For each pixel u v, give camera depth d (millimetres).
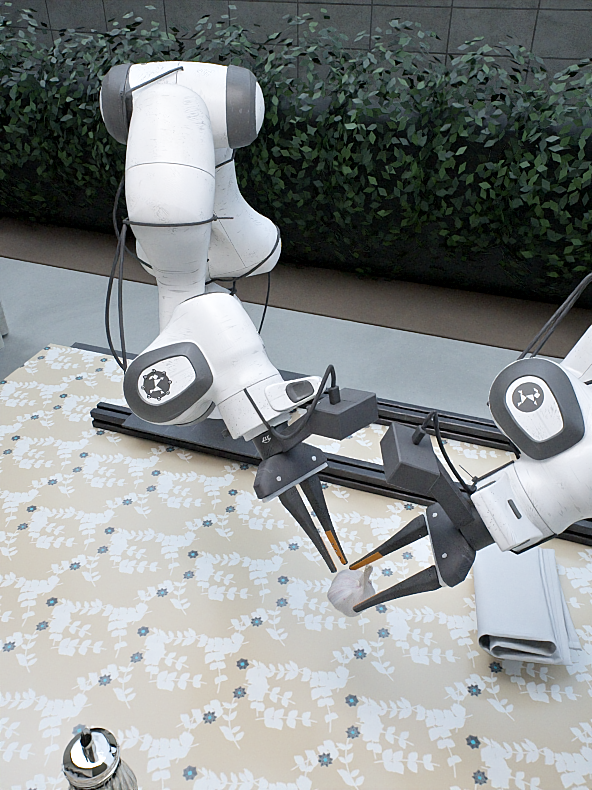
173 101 843
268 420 832
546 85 3497
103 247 4121
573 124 3036
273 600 1093
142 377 831
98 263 3936
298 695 963
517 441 749
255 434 846
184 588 1114
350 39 3722
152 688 974
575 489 717
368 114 3128
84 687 977
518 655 956
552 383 733
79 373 1634
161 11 4024
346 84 3226
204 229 874
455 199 3229
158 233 859
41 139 3886
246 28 3894
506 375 766
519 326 3304
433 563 1152
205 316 840
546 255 3128
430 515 838
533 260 3341
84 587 1119
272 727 926
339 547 869
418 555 1166
